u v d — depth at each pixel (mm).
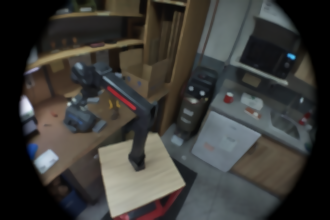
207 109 2073
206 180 1612
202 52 1662
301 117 1400
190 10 1067
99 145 866
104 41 1116
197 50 1733
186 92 1675
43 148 664
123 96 432
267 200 1466
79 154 703
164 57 1444
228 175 1711
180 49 1253
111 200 565
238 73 1602
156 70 1129
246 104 1481
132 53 1268
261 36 1293
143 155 705
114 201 565
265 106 1553
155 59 1542
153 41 1358
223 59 1619
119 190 609
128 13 1059
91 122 792
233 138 1381
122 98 440
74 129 810
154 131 1864
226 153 1522
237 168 1590
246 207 1387
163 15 1216
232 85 1702
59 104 969
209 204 1382
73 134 791
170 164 774
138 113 451
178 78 1559
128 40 1315
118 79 451
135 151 597
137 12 1142
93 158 864
